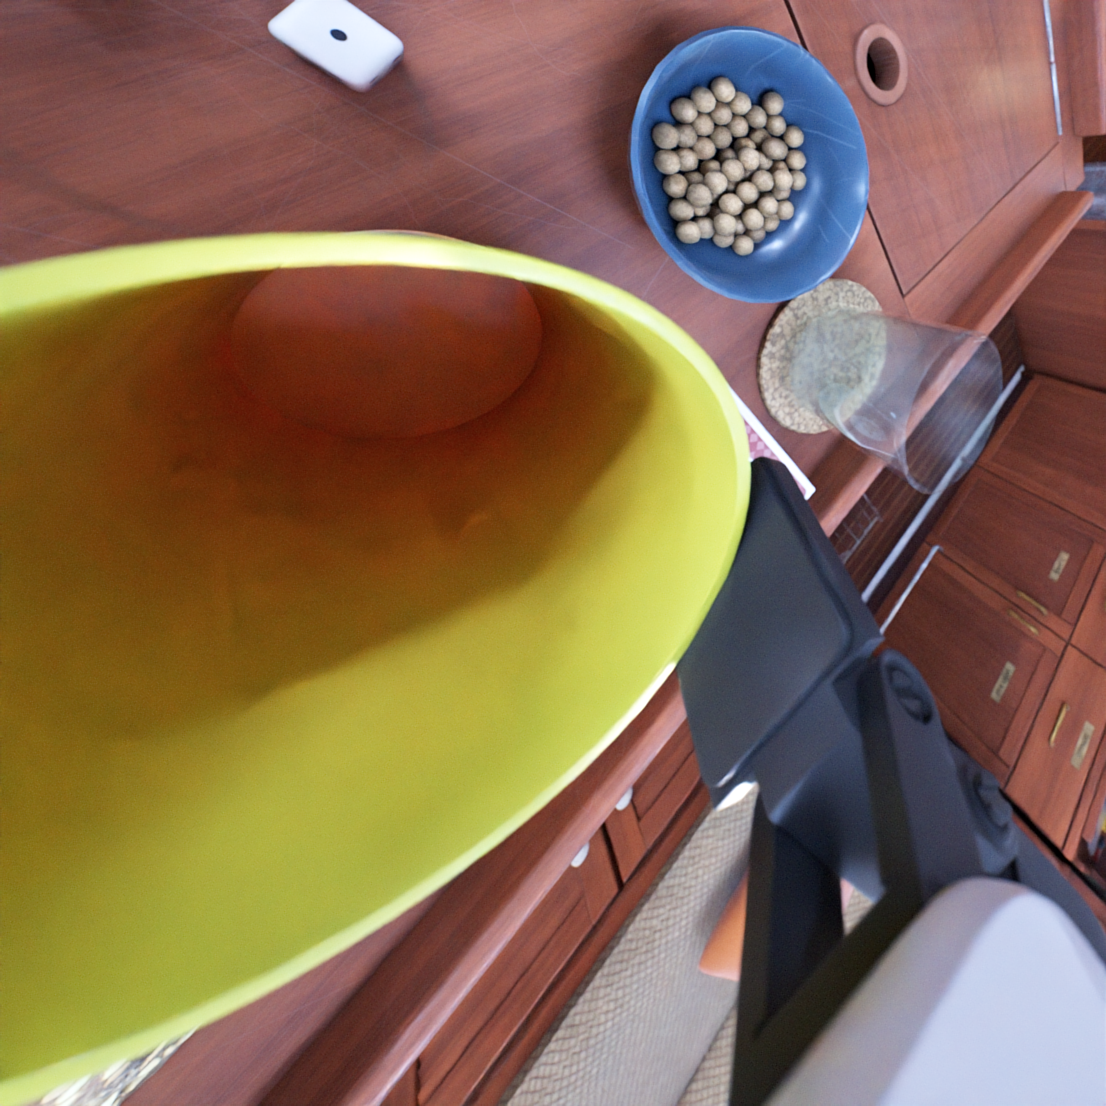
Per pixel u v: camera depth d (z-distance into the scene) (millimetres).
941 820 51
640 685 71
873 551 1581
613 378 110
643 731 187
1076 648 1286
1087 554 1458
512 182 142
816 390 245
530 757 65
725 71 166
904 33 247
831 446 269
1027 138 363
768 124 184
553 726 68
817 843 59
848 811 60
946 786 56
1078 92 399
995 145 332
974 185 323
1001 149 339
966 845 50
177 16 97
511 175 141
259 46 105
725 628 73
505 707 71
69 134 91
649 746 185
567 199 153
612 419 110
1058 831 1035
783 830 60
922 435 1660
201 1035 129
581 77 149
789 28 198
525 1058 653
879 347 276
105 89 93
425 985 150
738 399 195
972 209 327
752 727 63
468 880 168
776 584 72
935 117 279
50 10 88
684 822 800
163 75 97
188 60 99
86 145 93
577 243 157
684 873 734
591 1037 645
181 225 102
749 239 186
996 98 321
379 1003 150
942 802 53
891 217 268
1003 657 1322
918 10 251
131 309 60
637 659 74
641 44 159
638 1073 694
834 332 246
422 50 123
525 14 136
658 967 692
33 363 52
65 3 88
